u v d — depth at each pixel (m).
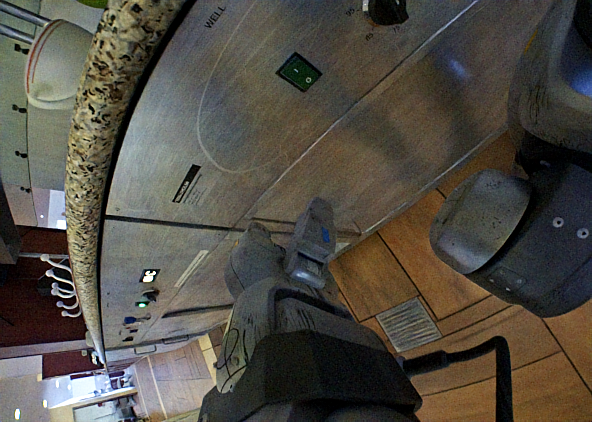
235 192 0.279
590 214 0.064
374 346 0.064
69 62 0.110
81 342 0.936
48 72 0.102
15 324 0.653
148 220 0.256
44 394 2.984
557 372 0.366
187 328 0.975
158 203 0.233
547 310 0.087
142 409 4.627
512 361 0.463
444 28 0.168
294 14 0.125
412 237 0.785
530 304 0.096
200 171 0.224
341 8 0.130
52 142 0.941
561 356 0.374
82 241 0.183
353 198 0.441
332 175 0.343
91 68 0.083
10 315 0.657
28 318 0.722
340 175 0.352
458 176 0.703
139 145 0.165
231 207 0.302
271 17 0.122
